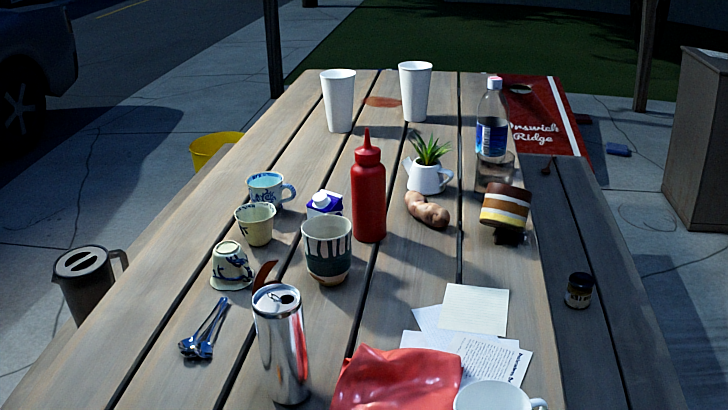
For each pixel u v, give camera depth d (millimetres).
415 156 1365
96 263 1160
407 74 1501
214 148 2885
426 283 910
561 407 660
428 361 709
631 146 3349
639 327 1240
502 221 969
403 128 1541
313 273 891
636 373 1107
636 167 3065
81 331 812
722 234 2374
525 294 872
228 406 685
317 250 861
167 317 854
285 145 1464
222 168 1341
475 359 747
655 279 2104
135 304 875
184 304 876
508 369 726
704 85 2191
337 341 794
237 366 760
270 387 673
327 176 1291
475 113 1638
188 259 992
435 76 2009
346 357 769
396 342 788
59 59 3895
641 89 3860
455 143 1433
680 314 1895
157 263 982
